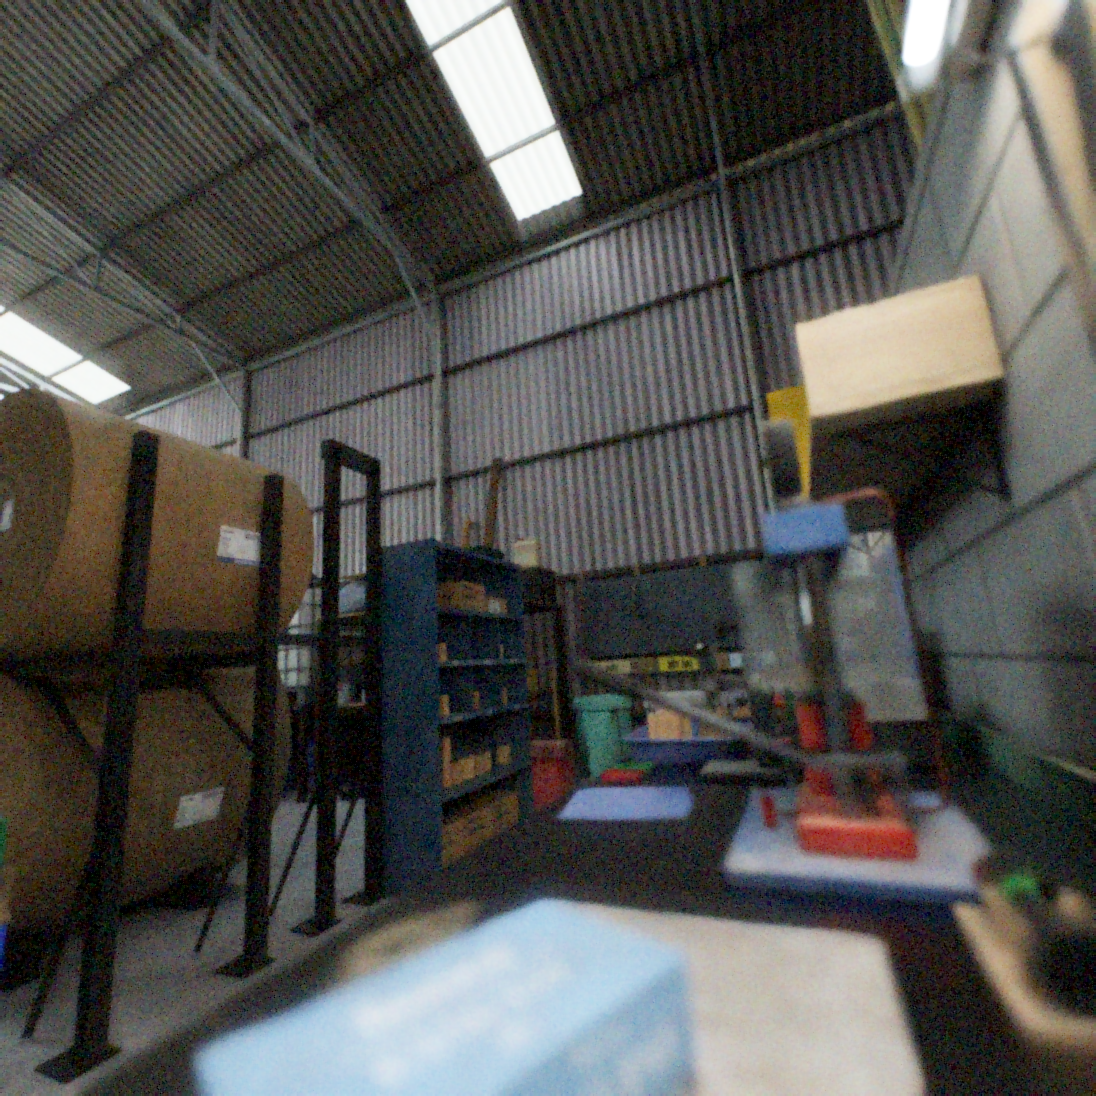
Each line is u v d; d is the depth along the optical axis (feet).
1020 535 2.583
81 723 7.212
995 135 2.216
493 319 21.493
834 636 2.107
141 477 6.338
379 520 9.977
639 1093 0.900
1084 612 2.120
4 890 4.670
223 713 7.725
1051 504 2.242
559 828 2.690
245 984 6.453
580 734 15.216
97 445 6.289
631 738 4.385
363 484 23.023
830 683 2.059
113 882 5.527
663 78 15.942
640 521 17.660
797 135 17.107
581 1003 0.909
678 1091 0.960
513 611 12.296
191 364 27.917
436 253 21.605
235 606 7.762
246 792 9.128
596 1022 0.870
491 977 1.003
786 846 2.066
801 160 17.374
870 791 2.039
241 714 9.214
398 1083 0.757
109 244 21.813
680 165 18.327
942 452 3.395
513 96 16.753
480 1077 0.758
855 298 16.052
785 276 16.948
